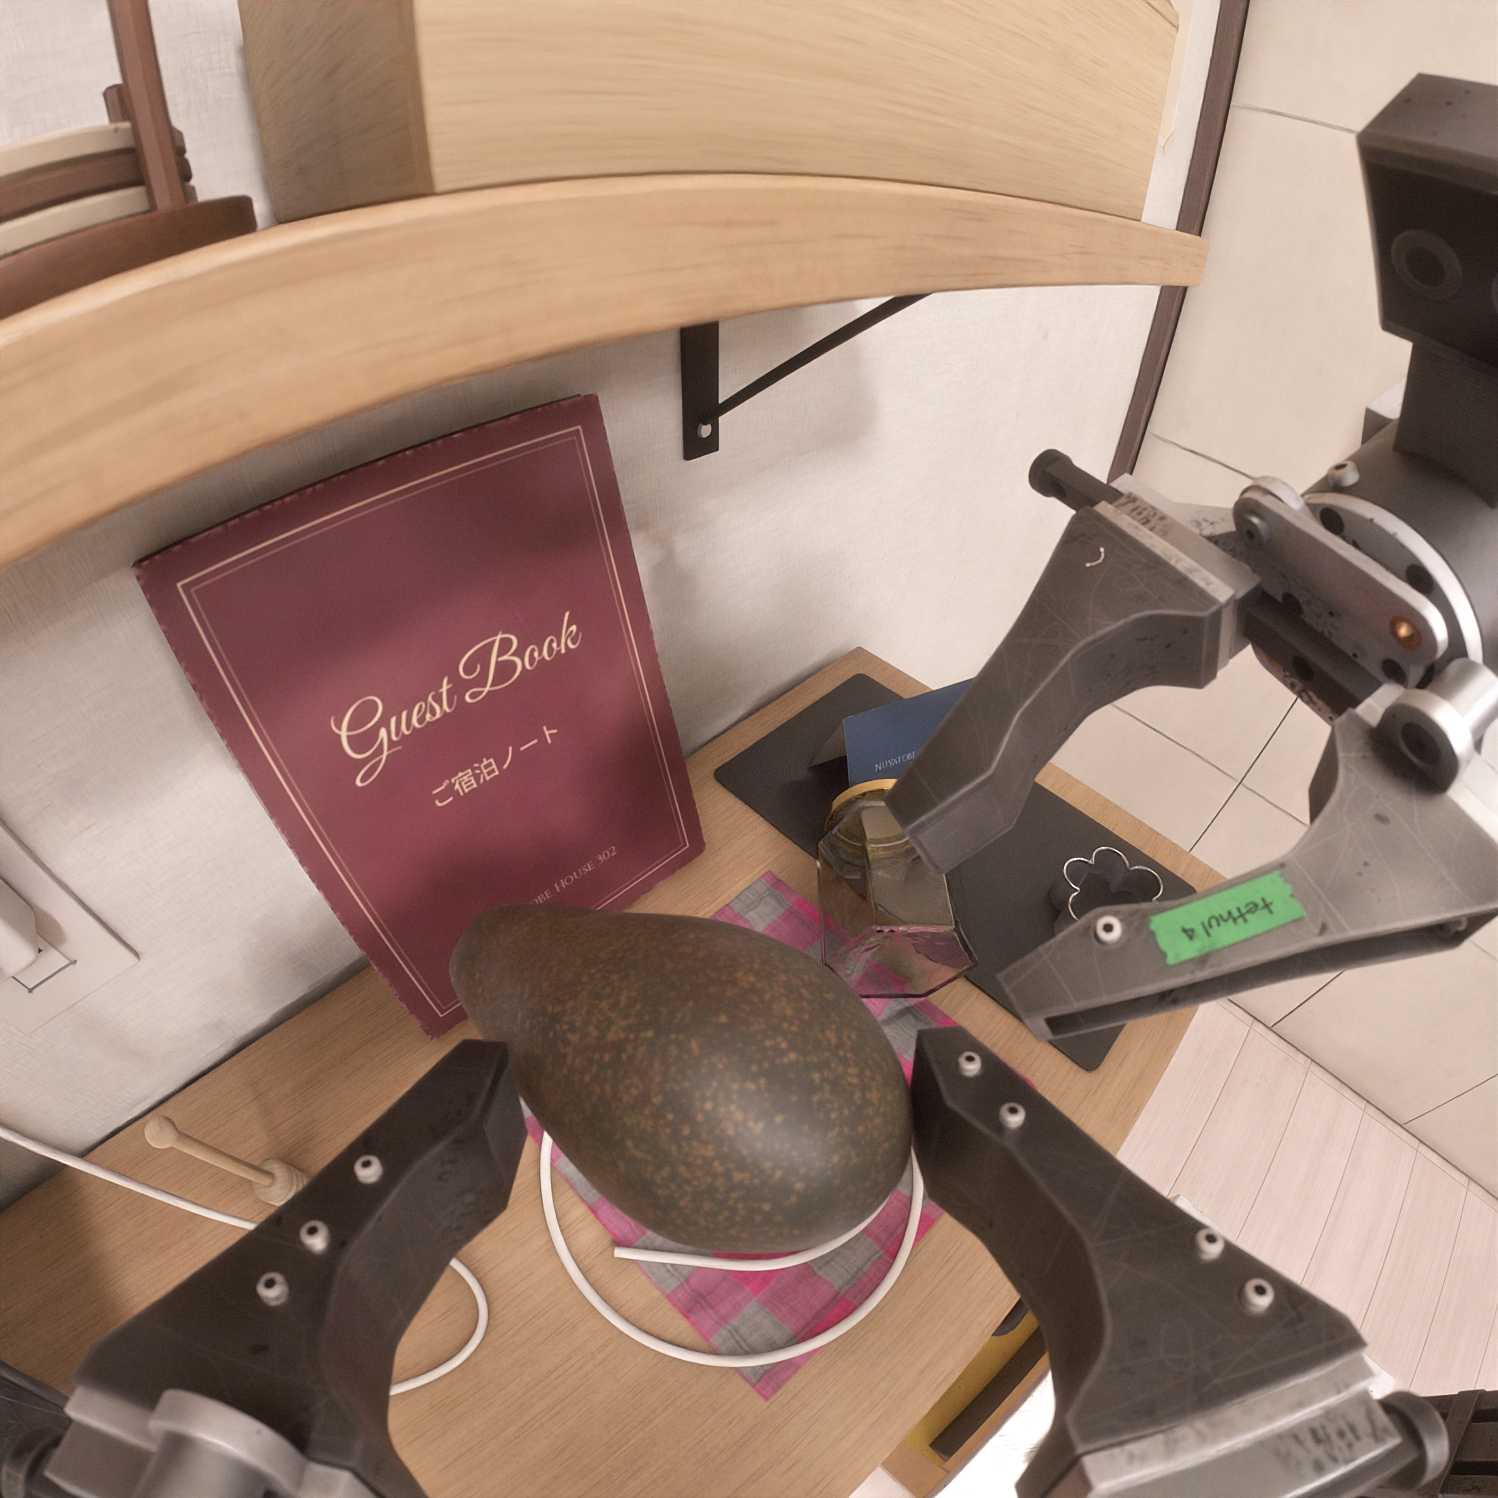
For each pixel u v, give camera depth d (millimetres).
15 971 177
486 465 248
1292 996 1003
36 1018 214
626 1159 99
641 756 352
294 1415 51
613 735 336
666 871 394
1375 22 341
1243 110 495
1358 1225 794
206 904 270
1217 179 563
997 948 366
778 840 422
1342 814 88
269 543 204
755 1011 109
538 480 265
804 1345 227
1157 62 151
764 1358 223
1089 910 382
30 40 81
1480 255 57
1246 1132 945
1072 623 131
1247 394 679
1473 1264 690
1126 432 805
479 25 63
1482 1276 670
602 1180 105
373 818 265
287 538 208
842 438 424
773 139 101
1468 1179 799
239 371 50
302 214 124
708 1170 95
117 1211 236
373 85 73
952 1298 243
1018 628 137
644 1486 188
